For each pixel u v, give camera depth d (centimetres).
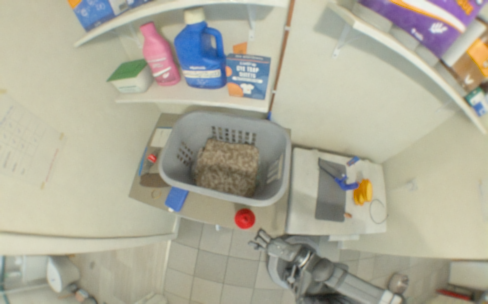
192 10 25.9
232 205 73.0
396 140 71.7
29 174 16.5
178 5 19.6
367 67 41.1
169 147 60.0
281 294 118.2
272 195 54.4
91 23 20.9
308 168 87.3
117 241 58.7
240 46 42.6
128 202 72.7
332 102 64.2
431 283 79.8
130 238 70.7
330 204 77.8
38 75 14.4
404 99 44.5
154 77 48.7
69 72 25.5
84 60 29.9
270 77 54.6
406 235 57.7
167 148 58.8
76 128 35.3
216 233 146.9
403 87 39.8
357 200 75.1
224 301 114.9
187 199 73.6
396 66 34.0
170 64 44.6
